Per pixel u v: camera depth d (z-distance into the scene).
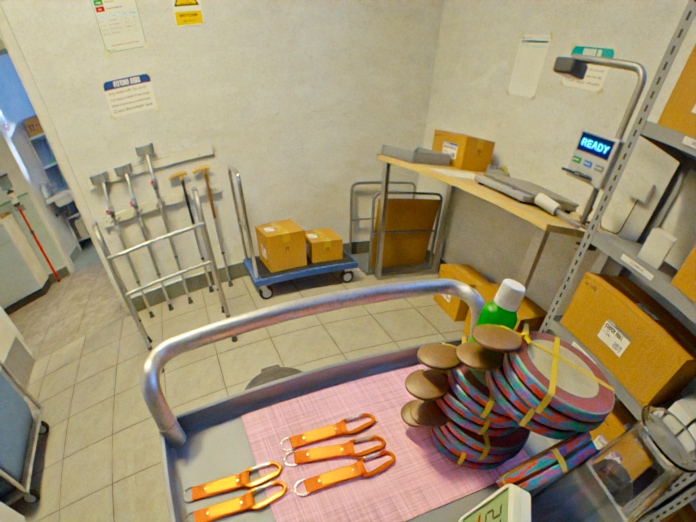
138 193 1.222
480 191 0.945
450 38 0.852
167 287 1.856
